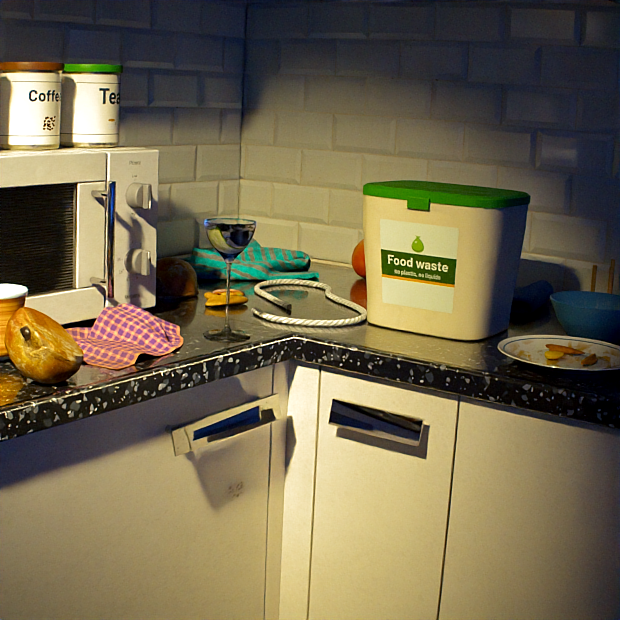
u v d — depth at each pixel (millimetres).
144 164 1535
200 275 1920
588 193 1843
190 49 2103
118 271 1526
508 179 1932
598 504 1302
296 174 2216
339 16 2097
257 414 1470
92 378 1242
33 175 1363
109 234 1443
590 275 1862
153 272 1588
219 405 1441
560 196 1875
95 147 1519
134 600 1351
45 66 1401
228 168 2265
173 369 1321
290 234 2246
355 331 1568
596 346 1480
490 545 1404
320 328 1577
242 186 2305
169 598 1411
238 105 2261
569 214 1875
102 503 1276
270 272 1971
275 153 2240
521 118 1898
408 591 1495
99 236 1483
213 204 2243
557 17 1825
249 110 2269
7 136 1417
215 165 2228
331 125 2150
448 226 1501
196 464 1419
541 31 1848
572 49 1820
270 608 1624
